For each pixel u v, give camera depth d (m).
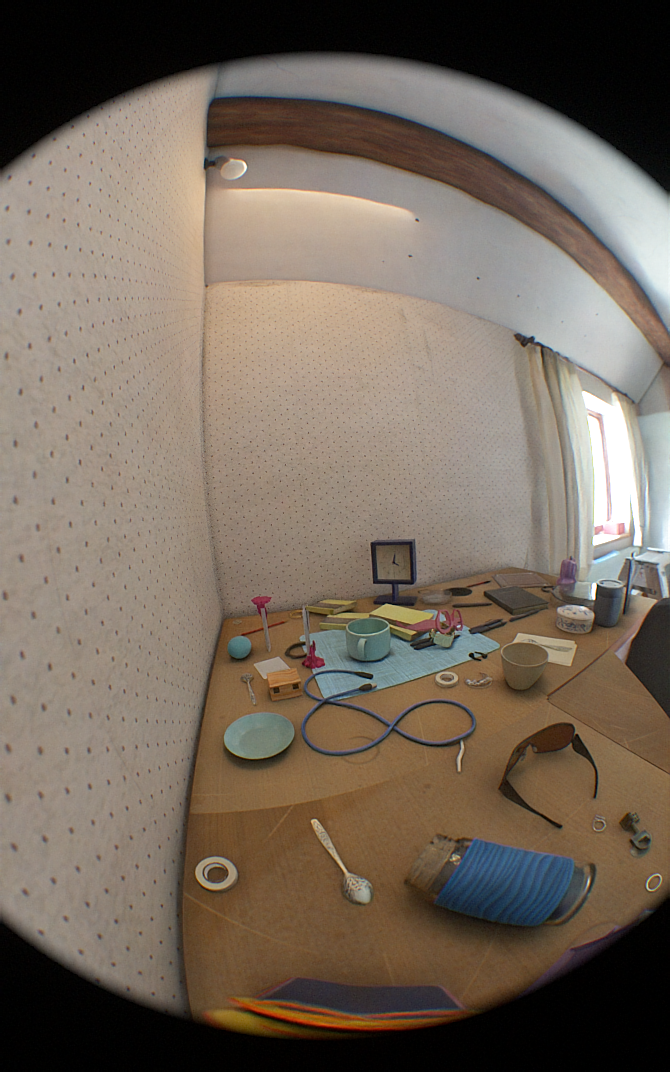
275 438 1.040
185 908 0.117
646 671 0.350
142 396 0.377
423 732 0.408
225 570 1.049
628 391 1.656
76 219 0.083
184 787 0.303
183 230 0.421
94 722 0.173
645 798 0.110
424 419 1.168
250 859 0.202
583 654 0.487
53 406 0.160
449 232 0.773
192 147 0.202
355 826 0.250
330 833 0.243
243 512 1.043
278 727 0.451
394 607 0.884
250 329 0.963
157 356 0.432
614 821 0.115
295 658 0.721
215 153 0.345
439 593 1.105
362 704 0.510
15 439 0.119
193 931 0.089
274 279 0.945
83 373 0.198
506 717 0.390
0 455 0.106
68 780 0.110
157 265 0.331
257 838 0.234
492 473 1.281
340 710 0.499
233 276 0.889
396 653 0.689
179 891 0.143
